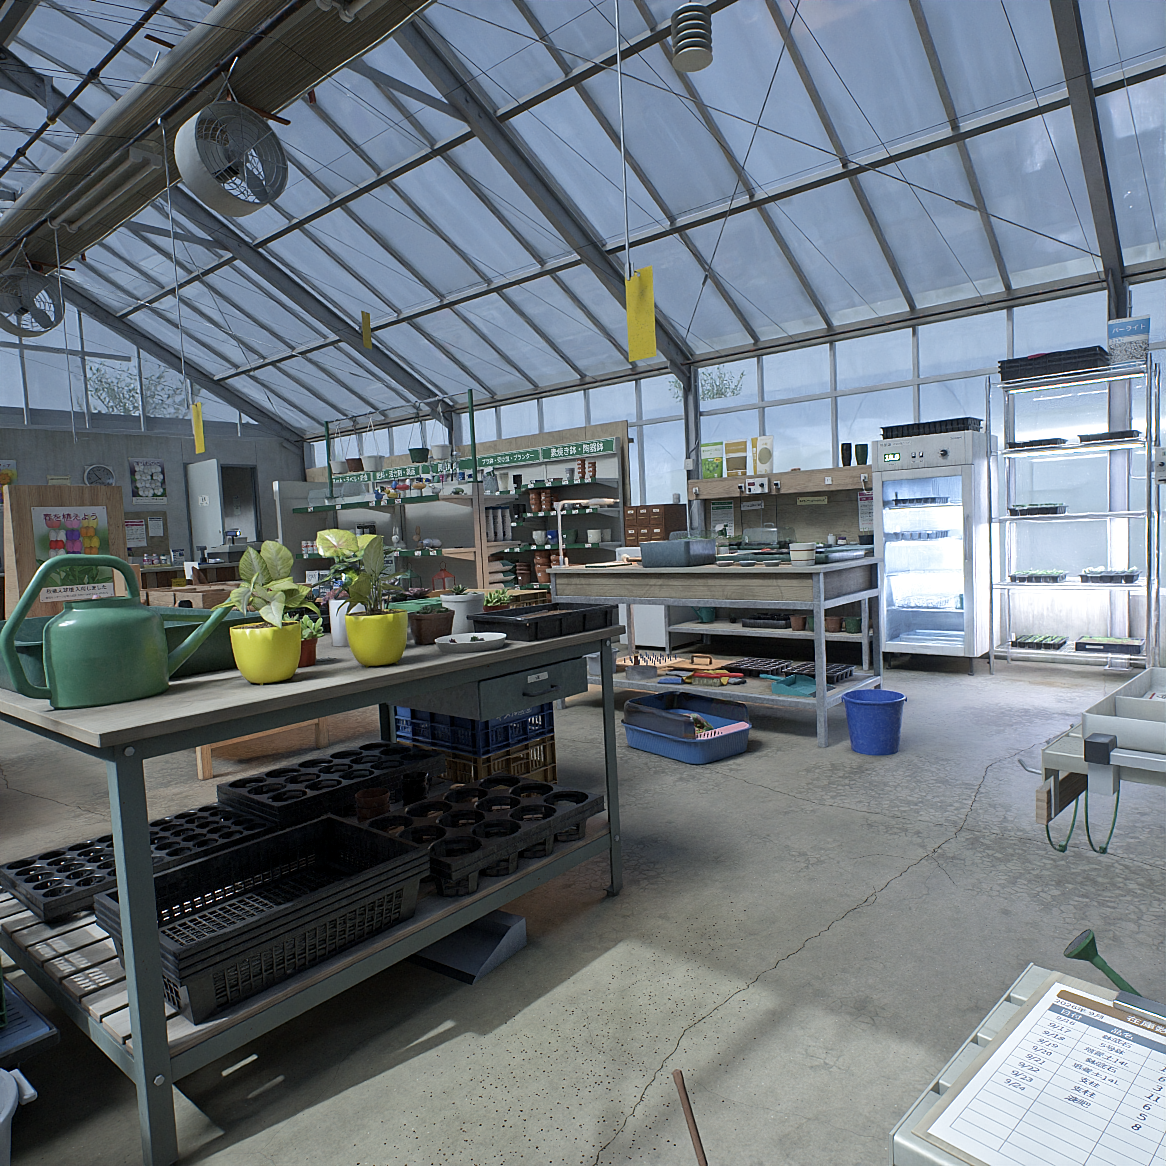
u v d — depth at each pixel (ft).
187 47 11.270
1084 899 6.831
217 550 25.763
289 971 5.071
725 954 6.241
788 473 19.472
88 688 4.583
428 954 6.435
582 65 14.831
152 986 4.254
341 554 6.707
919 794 9.558
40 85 18.715
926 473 16.180
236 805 7.607
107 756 4.169
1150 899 6.775
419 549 18.469
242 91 12.385
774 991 5.721
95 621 4.606
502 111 16.121
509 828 6.626
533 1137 4.458
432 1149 4.407
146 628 4.815
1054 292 16.342
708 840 8.490
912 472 16.353
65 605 4.646
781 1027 5.314
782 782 10.233
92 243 18.234
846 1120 4.472
